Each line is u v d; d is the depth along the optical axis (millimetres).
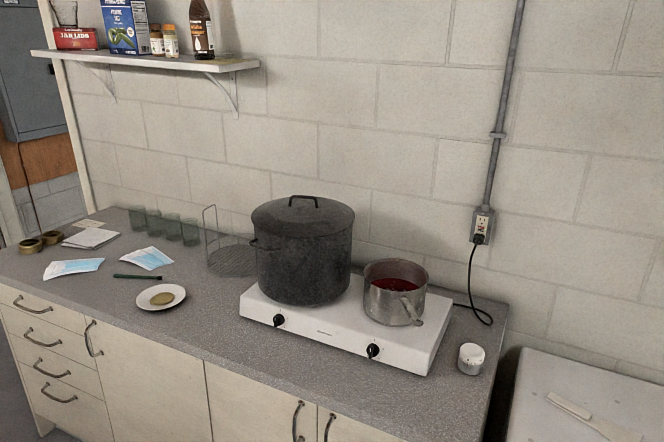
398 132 1438
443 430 1031
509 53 1208
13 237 2895
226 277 1611
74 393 1795
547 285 1410
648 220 1227
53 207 3163
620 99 1156
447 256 1522
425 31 1296
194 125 1794
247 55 1575
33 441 2075
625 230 1260
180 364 1409
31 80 2780
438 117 1367
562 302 1409
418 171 1457
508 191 1357
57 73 2006
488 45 1239
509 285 1464
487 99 1289
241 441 1416
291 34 1476
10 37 2638
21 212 2979
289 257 1232
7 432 2119
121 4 1548
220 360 1248
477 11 1222
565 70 1184
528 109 1253
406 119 1412
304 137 1595
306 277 1256
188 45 1668
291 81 1538
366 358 1240
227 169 1803
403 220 1544
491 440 1721
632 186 1214
